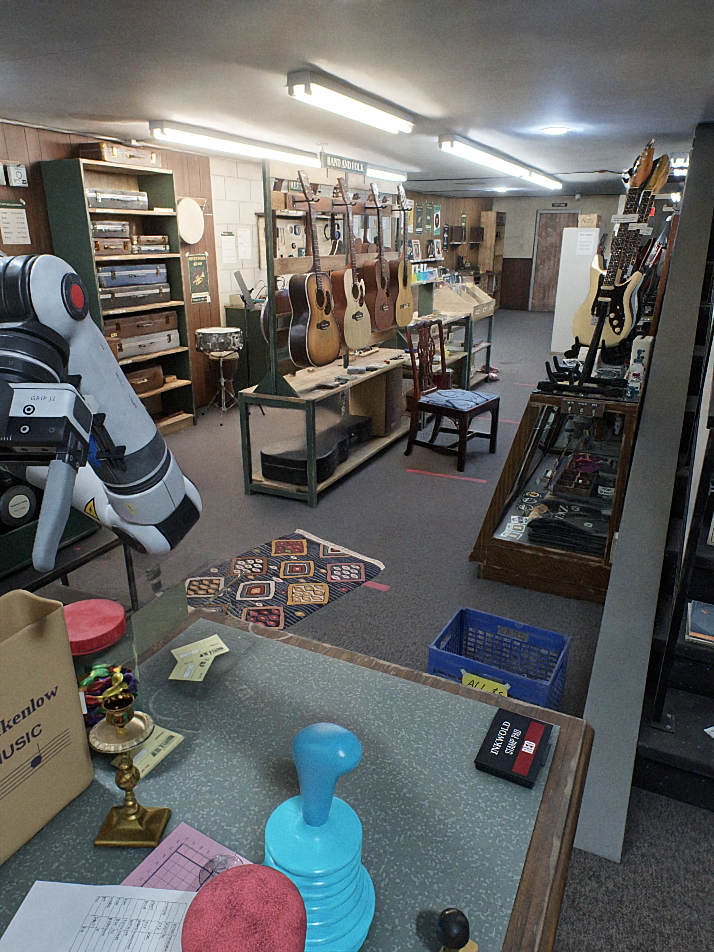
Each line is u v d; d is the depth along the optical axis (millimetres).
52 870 655
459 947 527
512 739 809
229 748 812
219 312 6148
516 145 4985
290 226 6879
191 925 434
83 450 485
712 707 1977
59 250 4410
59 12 2035
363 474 4413
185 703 890
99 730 665
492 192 10314
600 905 1572
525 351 9150
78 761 730
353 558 3256
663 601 2218
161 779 765
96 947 581
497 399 4685
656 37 2277
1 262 493
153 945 582
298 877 545
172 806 729
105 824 696
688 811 1830
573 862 1680
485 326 11683
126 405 598
